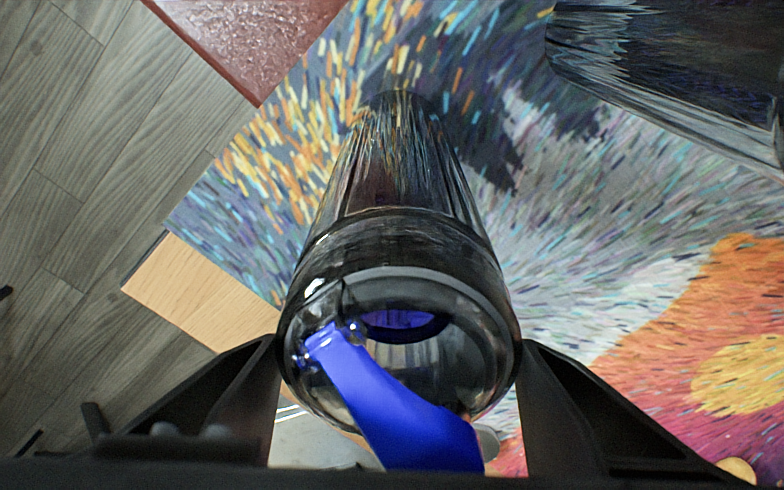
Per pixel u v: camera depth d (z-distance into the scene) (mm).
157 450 57
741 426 442
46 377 1532
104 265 1285
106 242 1245
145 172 1134
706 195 320
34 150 1115
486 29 271
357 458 612
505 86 287
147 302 390
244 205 337
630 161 310
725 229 333
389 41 276
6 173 1149
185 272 372
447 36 274
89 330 1415
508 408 440
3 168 1142
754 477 449
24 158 1126
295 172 322
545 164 313
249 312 391
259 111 301
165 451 57
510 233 341
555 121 297
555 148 307
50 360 1489
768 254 343
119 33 971
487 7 265
